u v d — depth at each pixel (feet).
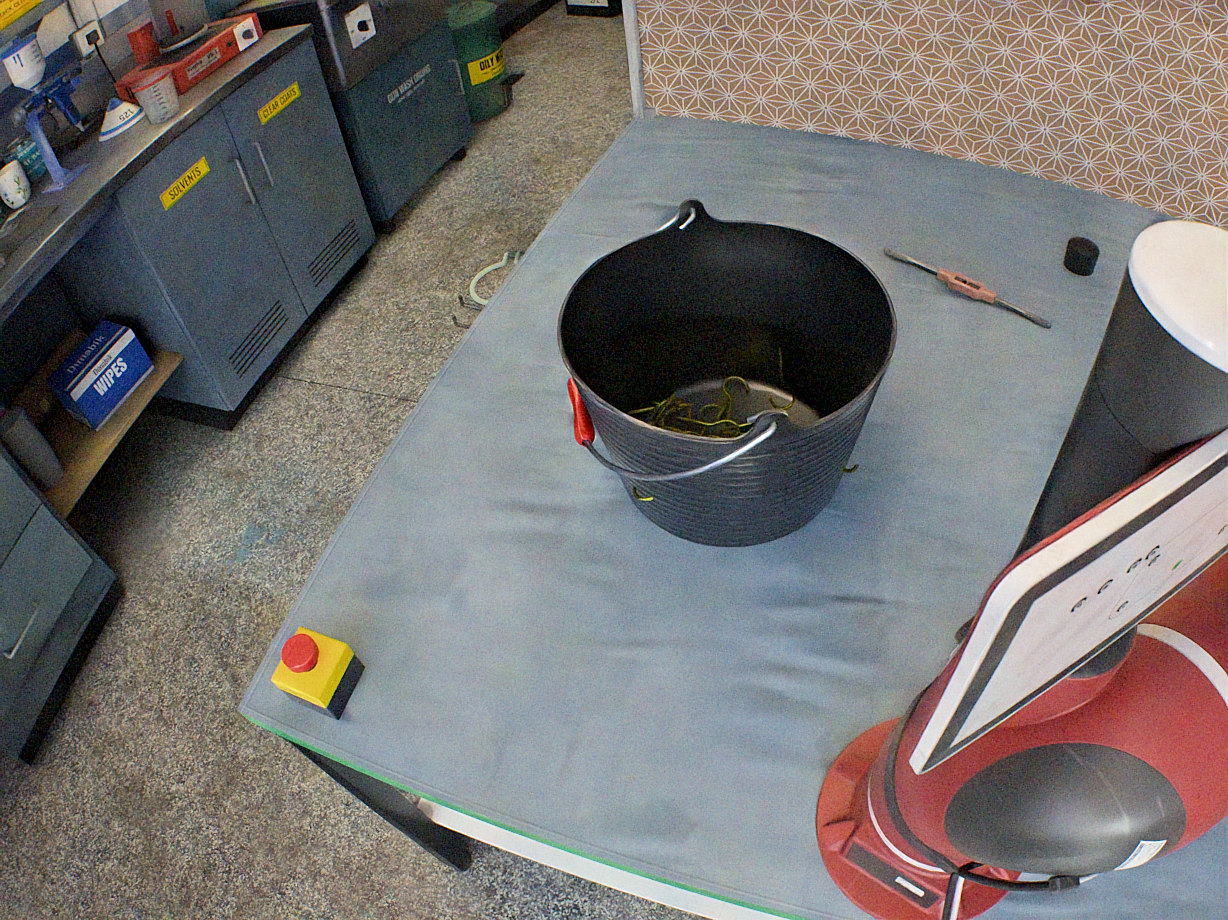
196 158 5.254
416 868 4.784
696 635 2.810
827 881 2.331
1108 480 0.940
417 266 8.138
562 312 2.632
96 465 5.495
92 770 5.145
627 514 3.100
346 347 7.496
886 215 4.105
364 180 7.832
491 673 2.768
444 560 3.031
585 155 9.186
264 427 6.984
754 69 4.391
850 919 2.261
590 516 3.104
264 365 6.897
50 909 4.493
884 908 2.240
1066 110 3.913
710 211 4.172
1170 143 3.787
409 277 8.039
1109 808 1.249
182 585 6.060
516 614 2.890
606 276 2.853
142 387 5.941
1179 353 0.742
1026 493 3.064
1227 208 3.940
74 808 4.963
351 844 4.871
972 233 4.008
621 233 4.098
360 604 2.944
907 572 2.900
